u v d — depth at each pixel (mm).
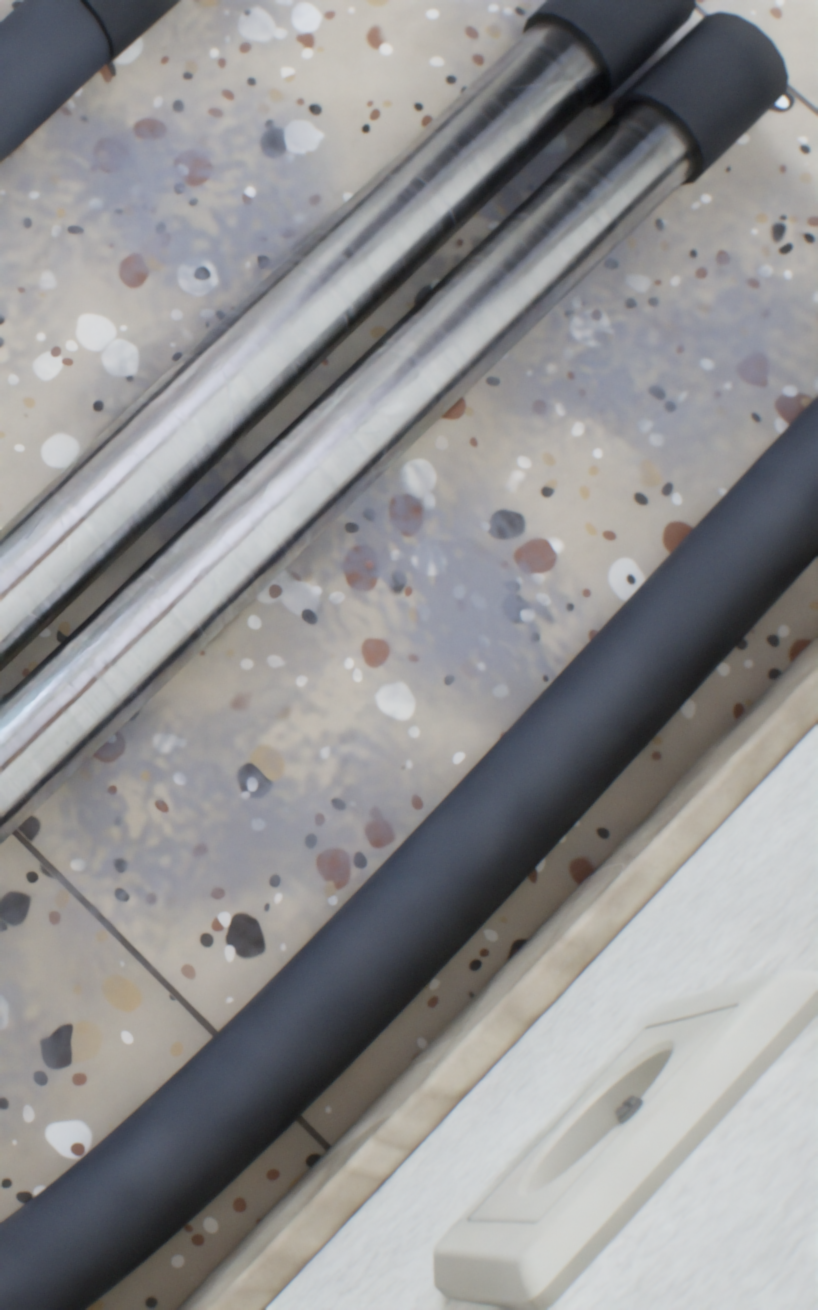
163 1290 711
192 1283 711
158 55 813
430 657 761
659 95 773
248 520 735
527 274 758
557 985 666
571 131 809
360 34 816
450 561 769
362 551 769
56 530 733
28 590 729
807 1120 347
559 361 788
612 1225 386
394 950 701
